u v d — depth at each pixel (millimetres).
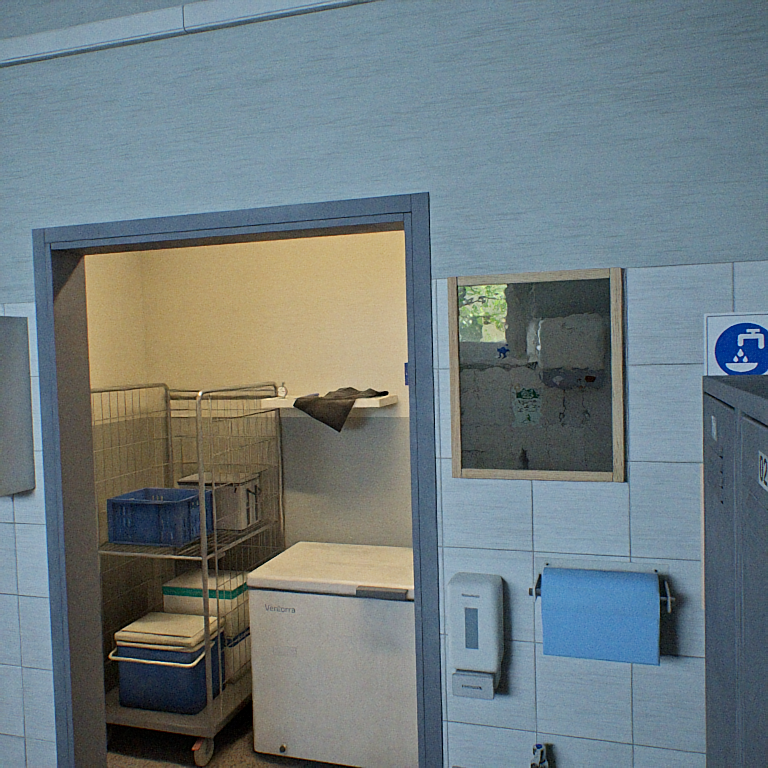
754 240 1438
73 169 1903
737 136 1438
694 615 1504
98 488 3830
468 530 1637
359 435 3859
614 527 1543
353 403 3530
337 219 1687
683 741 1522
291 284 3933
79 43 1847
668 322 1492
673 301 1487
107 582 3886
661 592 1517
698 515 1493
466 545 1640
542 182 1552
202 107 1783
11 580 2029
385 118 1648
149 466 3978
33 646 2017
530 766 1563
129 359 4087
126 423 3797
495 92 1573
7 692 2053
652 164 1486
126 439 4053
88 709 2043
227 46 1755
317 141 1699
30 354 1973
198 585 3757
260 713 3320
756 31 1419
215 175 1782
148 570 4225
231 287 4041
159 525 3463
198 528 3583
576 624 1431
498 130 1575
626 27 1488
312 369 3921
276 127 1728
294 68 1707
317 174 1703
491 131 1579
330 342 3883
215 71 1768
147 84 1826
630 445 1525
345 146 1679
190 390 4098
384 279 3777
